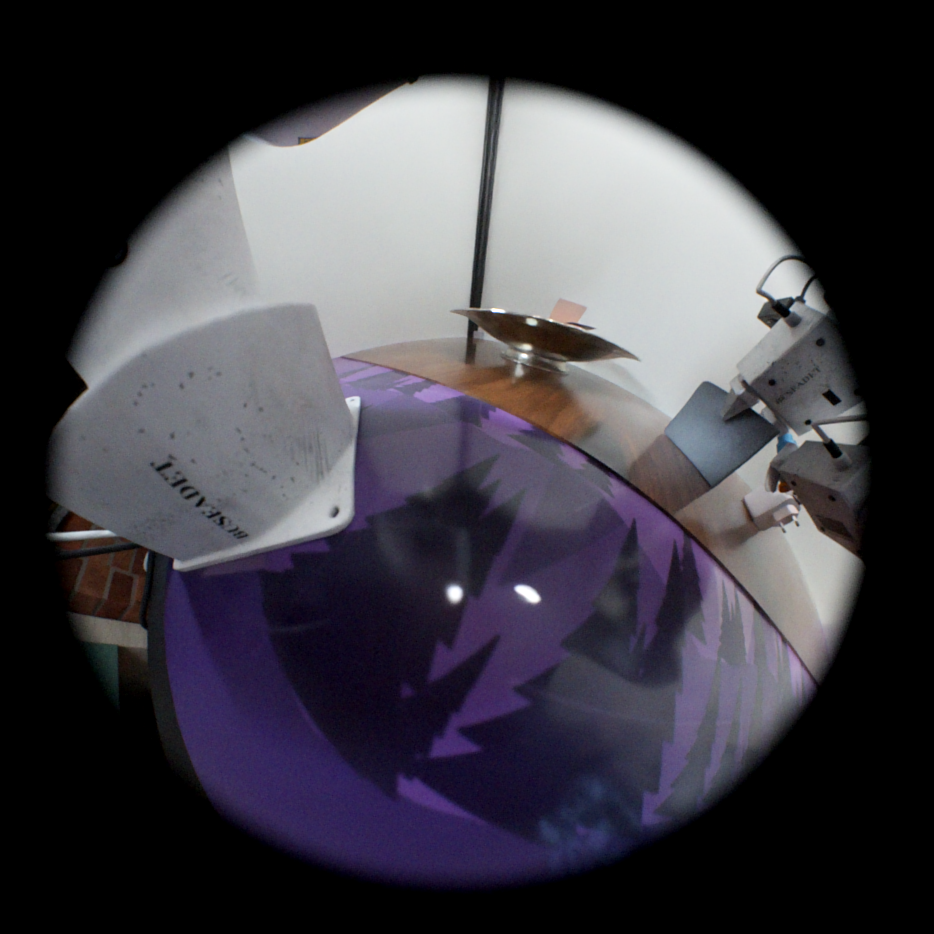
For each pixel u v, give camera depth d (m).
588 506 0.074
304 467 0.055
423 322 0.375
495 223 0.199
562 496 0.077
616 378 0.319
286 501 0.051
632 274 0.140
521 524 0.067
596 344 0.138
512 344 0.224
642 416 0.183
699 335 0.121
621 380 0.312
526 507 0.072
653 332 0.191
